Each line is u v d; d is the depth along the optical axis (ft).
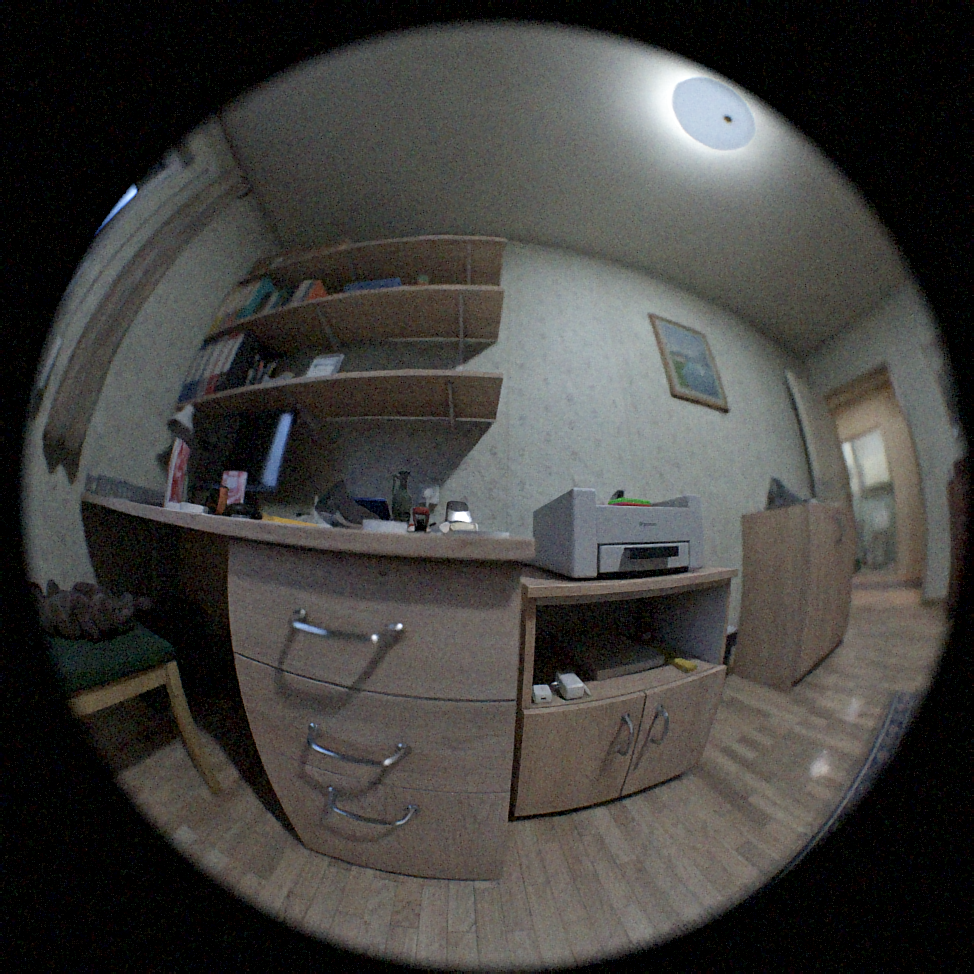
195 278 1.707
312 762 0.735
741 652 3.025
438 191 3.006
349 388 2.580
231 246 2.081
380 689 0.860
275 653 0.833
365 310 2.888
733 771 1.121
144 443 1.722
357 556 0.946
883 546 4.609
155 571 1.757
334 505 1.113
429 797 0.762
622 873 0.510
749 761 1.129
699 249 3.378
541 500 3.344
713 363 4.052
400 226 3.710
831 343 3.477
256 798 0.753
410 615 0.926
